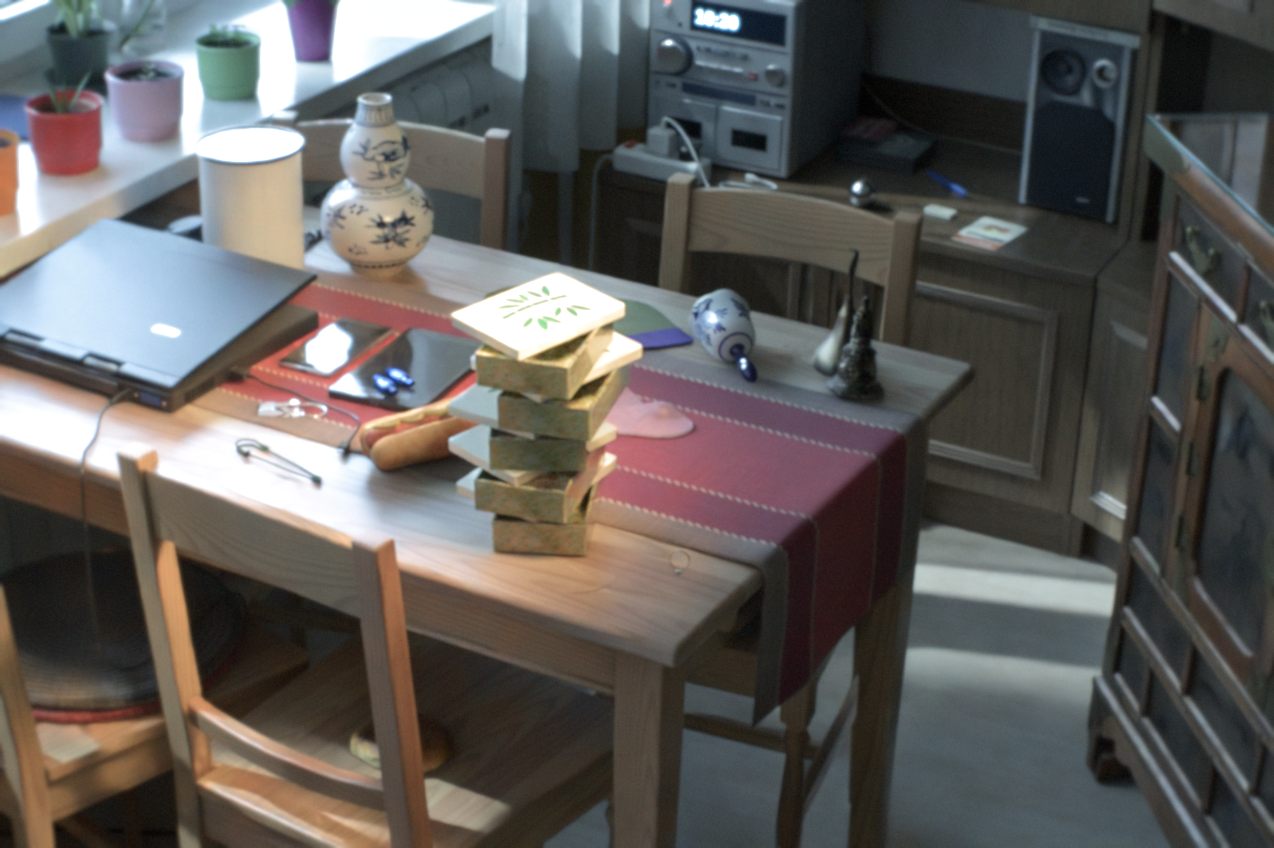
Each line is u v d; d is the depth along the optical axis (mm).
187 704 2441
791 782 2828
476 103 4030
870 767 2966
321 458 2511
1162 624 3096
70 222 2913
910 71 4242
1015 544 3953
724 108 3990
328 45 3463
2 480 2632
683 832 3205
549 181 4591
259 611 3275
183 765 2487
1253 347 2752
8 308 2727
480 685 2673
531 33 4391
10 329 2690
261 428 2570
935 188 3994
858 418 2631
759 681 2386
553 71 3896
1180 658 3039
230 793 2468
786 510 2434
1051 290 3725
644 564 2330
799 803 2842
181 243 2839
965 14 4150
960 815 3256
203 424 2574
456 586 2292
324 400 2634
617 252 4075
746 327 2727
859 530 2533
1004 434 3863
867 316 2658
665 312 2881
